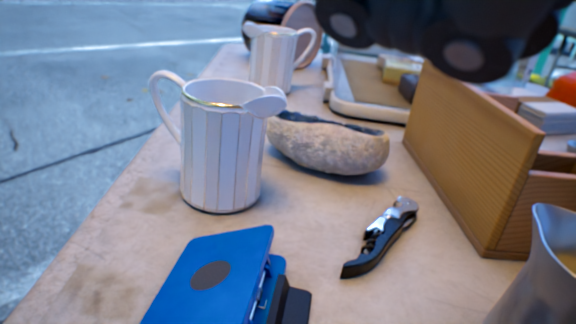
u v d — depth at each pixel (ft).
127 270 0.815
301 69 2.474
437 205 1.204
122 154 6.269
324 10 0.220
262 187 1.171
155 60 11.375
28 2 17.486
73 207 4.923
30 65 9.654
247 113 0.912
